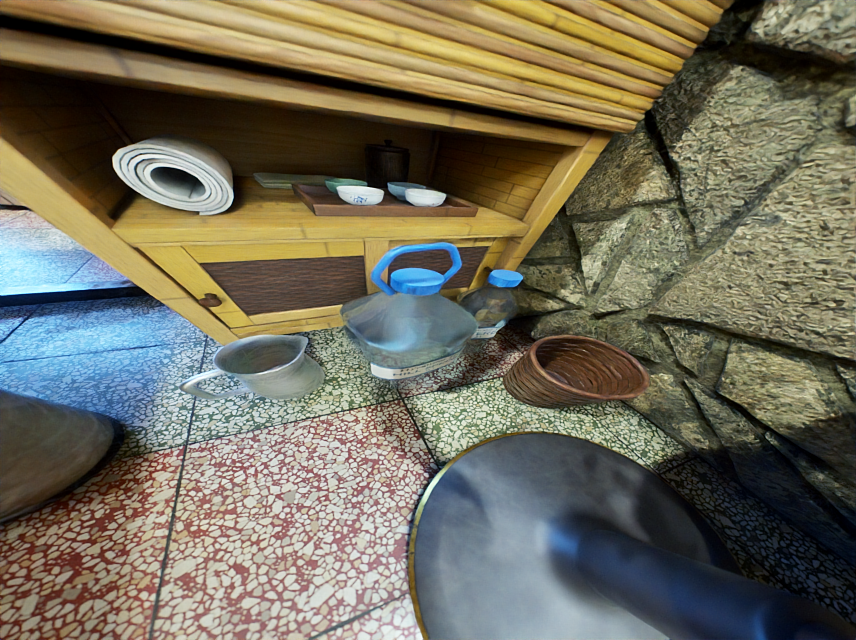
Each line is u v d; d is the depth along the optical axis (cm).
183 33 15.0
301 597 25.8
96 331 51.3
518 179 43.4
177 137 31.9
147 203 32.1
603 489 34.6
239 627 23.9
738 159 26.7
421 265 48.5
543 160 38.6
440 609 25.0
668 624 17.7
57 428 27.7
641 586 19.8
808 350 27.7
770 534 34.9
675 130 29.6
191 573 26.3
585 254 43.9
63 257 72.2
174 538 28.3
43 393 39.9
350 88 39.2
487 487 33.7
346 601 25.9
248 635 23.6
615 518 31.5
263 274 36.8
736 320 31.1
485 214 47.4
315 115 46.6
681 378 40.6
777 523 36.2
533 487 33.9
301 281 40.4
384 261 23.1
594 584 23.7
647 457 42.1
